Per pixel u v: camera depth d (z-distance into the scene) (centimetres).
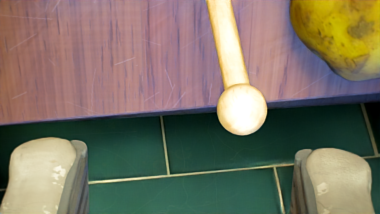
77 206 17.9
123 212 97.9
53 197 17.4
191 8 37.9
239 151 102.7
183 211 98.0
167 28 38.5
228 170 101.5
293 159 102.1
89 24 37.8
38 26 37.6
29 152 18.4
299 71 41.0
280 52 40.1
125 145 103.0
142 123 104.8
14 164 18.3
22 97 40.2
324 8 33.6
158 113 86.2
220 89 41.2
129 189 99.6
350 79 35.3
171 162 101.8
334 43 33.9
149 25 38.2
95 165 101.4
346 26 33.3
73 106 41.0
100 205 98.4
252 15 38.5
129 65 39.6
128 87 40.5
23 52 38.5
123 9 37.5
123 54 39.2
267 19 38.7
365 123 105.3
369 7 32.6
